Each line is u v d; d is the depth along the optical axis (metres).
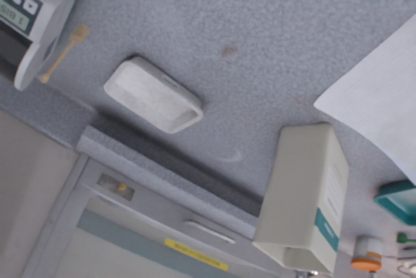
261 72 0.406
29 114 0.566
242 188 0.751
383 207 0.555
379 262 0.731
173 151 0.694
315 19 0.310
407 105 0.360
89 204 2.029
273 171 0.449
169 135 0.636
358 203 0.634
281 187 0.427
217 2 0.332
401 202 0.569
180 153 0.692
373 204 0.617
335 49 0.334
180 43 0.405
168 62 0.445
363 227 0.737
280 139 0.477
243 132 0.542
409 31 0.277
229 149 0.608
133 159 0.565
